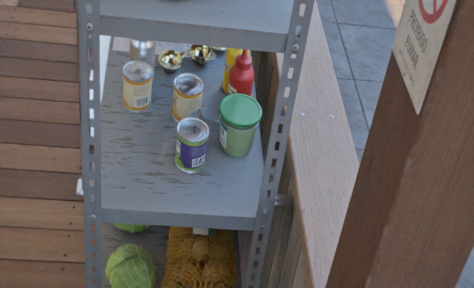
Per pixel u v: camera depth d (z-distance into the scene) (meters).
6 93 2.990
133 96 1.555
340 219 1.283
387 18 4.009
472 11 0.664
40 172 2.677
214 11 1.162
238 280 1.794
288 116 1.246
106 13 1.106
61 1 3.595
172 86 1.675
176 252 1.717
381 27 3.925
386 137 0.850
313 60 1.663
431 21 0.719
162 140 1.525
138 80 1.531
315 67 1.642
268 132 1.809
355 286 0.946
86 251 1.417
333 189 1.340
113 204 1.364
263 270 1.767
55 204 2.570
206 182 1.450
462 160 0.779
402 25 0.805
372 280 0.893
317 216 1.279
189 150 1.426
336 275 1.044
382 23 3.956
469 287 2.593
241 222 1.403
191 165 1.450
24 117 2.894
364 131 3.193
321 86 1.588
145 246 1.828
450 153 0.771
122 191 1.394
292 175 1.378
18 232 2.447
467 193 0.811
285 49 1.161
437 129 0.749
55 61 3.217
